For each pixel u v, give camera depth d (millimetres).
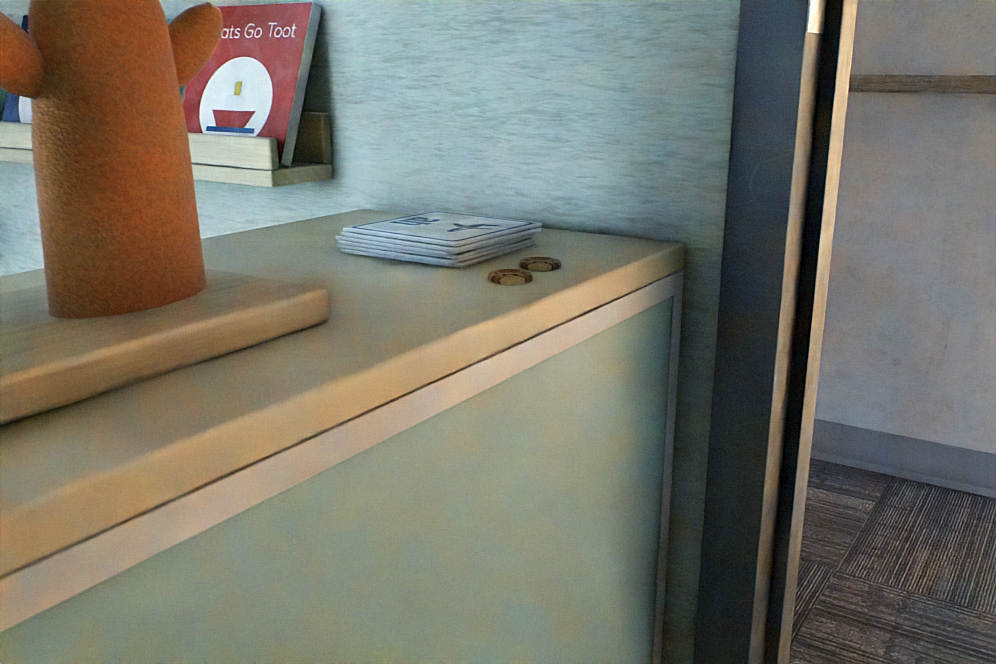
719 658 827
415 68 871
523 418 576
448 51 847
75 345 404
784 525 814
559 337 595
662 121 752
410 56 871
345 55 913
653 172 766
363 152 929
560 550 649
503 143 838
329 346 473
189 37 495
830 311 2226
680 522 830
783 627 846
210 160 929
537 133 817
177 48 490
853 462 2275
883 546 1898
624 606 768
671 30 730
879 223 2119
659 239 777
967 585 1756
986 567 1820
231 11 961
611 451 697
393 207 925
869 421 2237
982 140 1968
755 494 771
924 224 2068
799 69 674
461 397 510
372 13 883
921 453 2184
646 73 750
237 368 438
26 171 1256
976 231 2015
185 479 357
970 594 1727
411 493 488
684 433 807
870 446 2245
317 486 425
